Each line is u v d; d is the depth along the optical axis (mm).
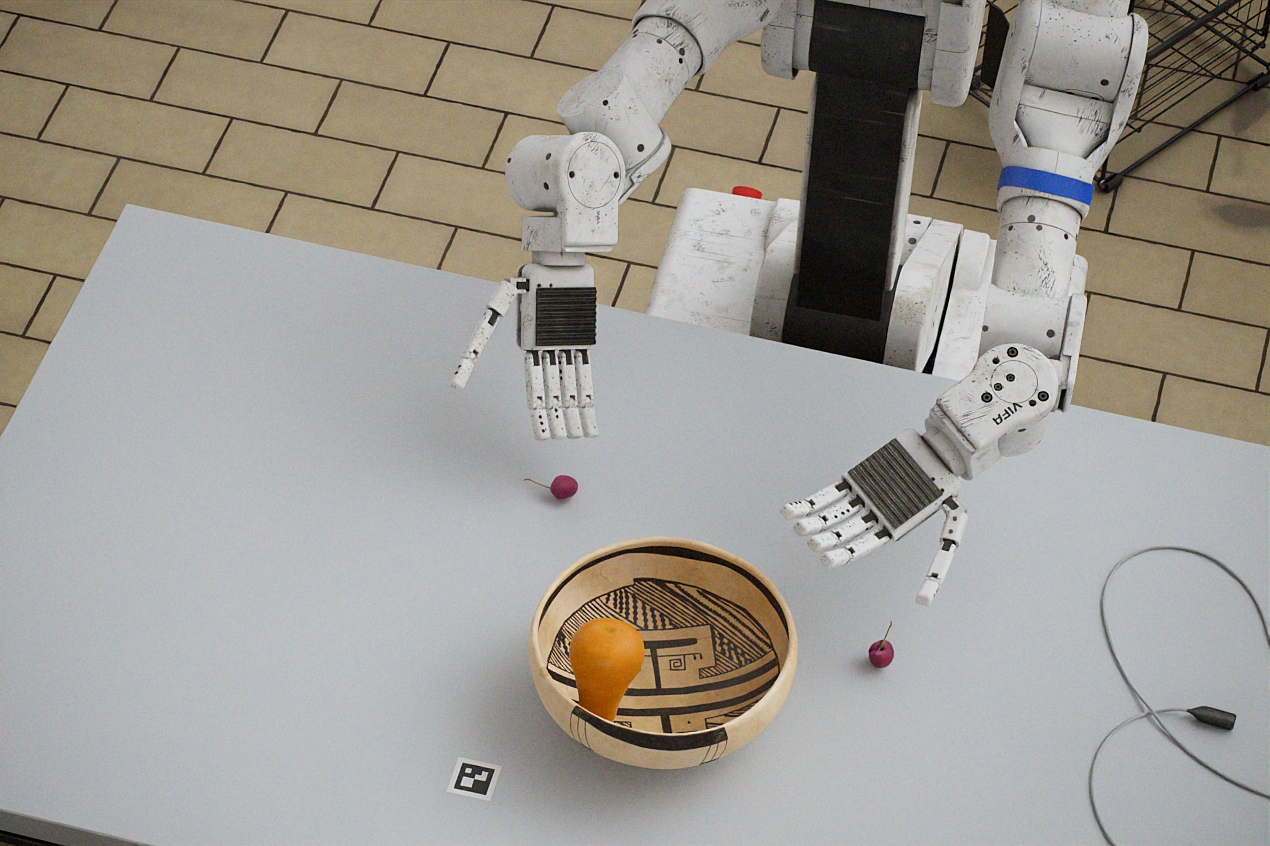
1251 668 3422
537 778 3311
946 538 3336
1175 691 3400
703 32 3585
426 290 3739
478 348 3462
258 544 3496
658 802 3296
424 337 3693
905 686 3396
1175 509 3558
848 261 3971
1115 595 3479
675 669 3393
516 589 3465
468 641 3420
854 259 3967
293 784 3299
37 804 3277
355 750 3328
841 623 3447
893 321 4019
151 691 3369
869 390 3658
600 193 3477
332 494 3543
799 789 3310
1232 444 3619
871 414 3635
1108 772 3333
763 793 3306
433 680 3387
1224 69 5154
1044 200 3427
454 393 3640
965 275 4376
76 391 3629
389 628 3428
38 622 3422
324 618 3435
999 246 3436
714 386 3656
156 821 3267
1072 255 3433
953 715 3374
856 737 3353
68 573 3465
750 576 3372
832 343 4037
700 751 3239
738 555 3502
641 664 3269
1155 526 3542
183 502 3531
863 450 3601
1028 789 3317
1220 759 3346
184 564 3476
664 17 3586
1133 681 3407
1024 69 3438
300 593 3455
